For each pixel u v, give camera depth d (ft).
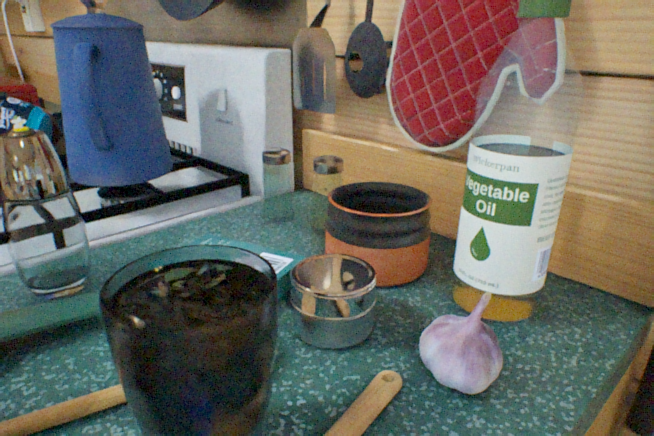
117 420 0.963
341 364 1.126
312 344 1.182
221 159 2.382
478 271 1.250
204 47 2.310
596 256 1.423
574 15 1.347
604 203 1.366
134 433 0.933
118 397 0.983
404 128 1.738
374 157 1.945
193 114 2.484
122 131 1.929
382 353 1.164
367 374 1.094
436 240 1.781
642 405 1.335
